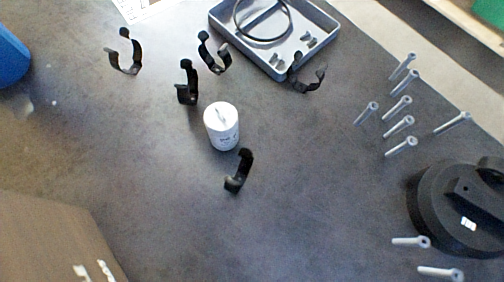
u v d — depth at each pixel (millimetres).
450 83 1416
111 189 353
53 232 245
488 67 1455
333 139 381
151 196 350
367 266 321
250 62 429
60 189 352
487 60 1472
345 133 385
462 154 374
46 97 403
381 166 367
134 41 394
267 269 319
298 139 381
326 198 350
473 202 295
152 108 397
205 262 321
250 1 473
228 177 294
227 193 352
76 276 233
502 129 1319
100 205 345
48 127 385
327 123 390
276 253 325
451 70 1446
